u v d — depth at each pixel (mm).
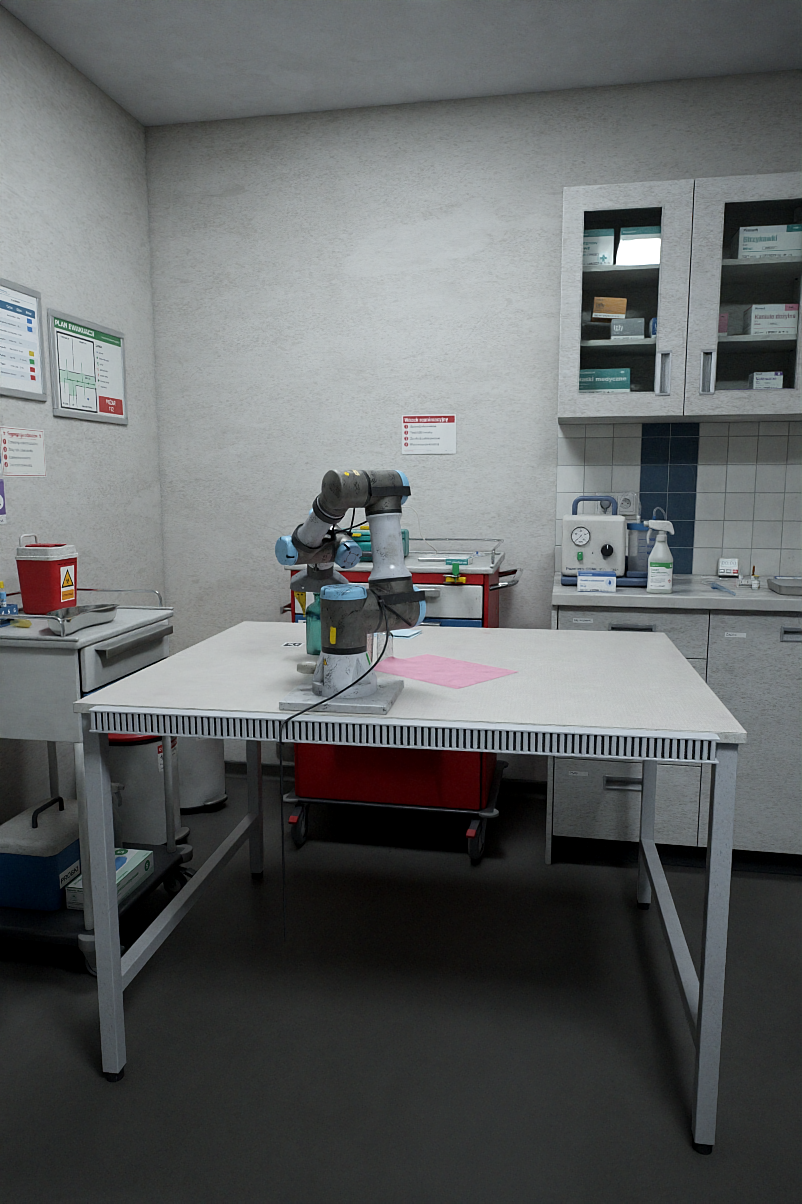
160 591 3405
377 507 1635
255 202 3143
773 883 2568
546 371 3032
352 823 3022
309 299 3158
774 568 2974
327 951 2198
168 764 2441
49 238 2618
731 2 2362
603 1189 1459
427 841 2870
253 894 2503
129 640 2105
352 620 1563
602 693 1663
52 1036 1863
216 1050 1816
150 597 3324
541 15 2427
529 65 2719
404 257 3069
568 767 2636
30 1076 1737
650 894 2400
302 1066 1766
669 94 2826
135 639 2129
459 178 2993
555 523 3105
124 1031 1736
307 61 2692
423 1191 1455
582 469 3050
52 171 2624
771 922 2341
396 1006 1968
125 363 3088
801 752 2494
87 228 2822
